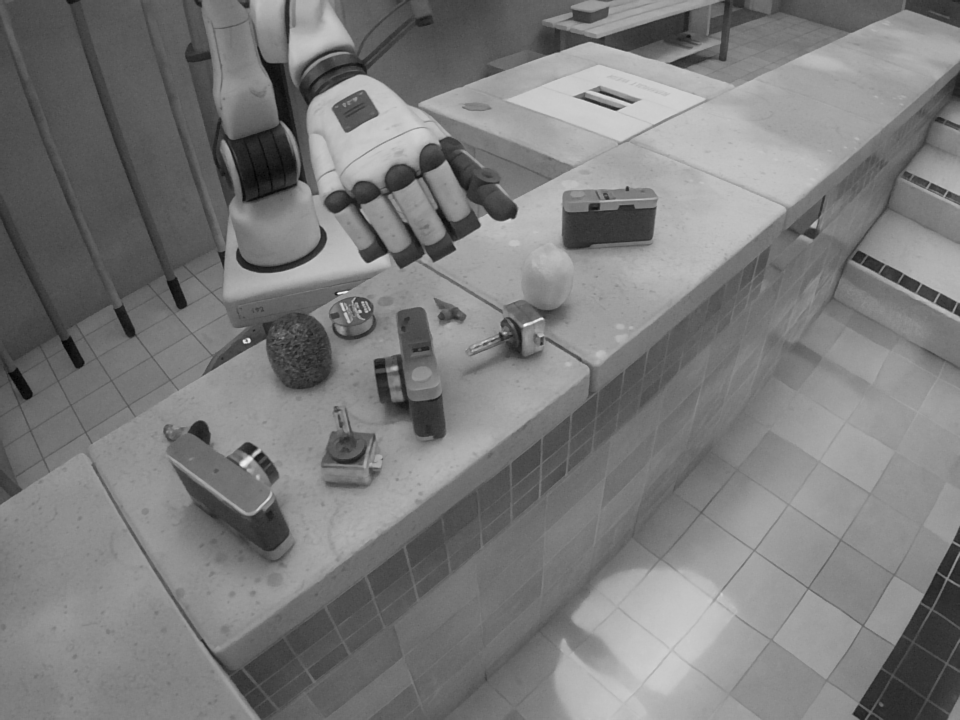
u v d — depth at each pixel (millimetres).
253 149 1043
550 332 742
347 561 557
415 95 2777
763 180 971
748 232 868
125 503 597
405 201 556
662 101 1197
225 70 964
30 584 530
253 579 538
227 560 551
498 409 664
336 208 564
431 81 2797
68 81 1781
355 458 593
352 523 576
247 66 972
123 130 1994
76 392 1940
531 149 1074
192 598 524
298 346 663
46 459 1743
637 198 810
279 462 629
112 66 1859
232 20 917
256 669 576
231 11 909
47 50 1685
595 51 1412
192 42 1110
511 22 2927
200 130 2193
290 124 1245
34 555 553
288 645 594
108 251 2162
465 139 1181
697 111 1161
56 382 1978
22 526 576
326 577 547
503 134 1108
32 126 1768
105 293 2226
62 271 2068
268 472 558
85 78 1816
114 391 1935
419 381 598
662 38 3781
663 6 3188
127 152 1851
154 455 640
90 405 1895
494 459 647
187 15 1071
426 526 621
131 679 469
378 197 557
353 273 1159
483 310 775
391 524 579
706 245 849
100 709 448
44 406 1901
